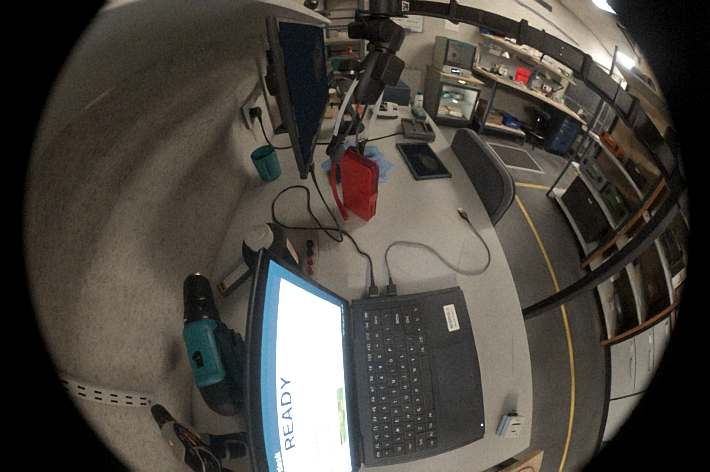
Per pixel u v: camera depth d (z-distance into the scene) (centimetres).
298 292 20.6
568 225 133.7
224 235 46.2
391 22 21.1
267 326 14.5
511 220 139.7
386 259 40.7
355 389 26.3
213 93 34.8
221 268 40.1
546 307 42.9
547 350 73.8
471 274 37.8
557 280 102.5
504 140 227.3
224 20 12.3
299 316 19.4
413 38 179.2
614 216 69.9
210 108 35.2
